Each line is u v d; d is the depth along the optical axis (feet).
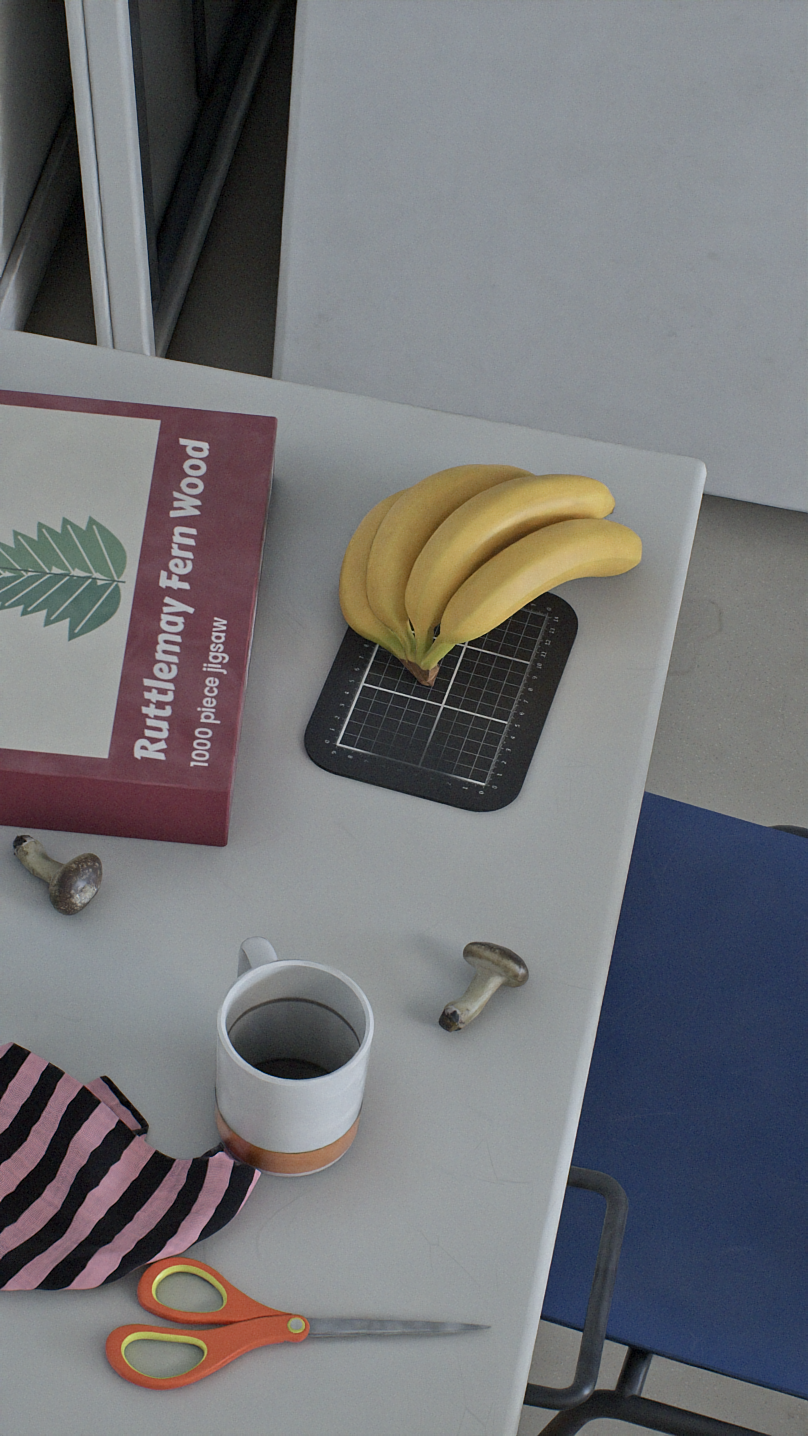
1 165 10.684
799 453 10.690
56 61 11.188
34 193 11.229
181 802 6.952
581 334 10.493
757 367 10.464
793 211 10.004
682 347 10.459
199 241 11.511
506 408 10.771
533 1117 6.719
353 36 9.826
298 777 7.180
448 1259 6.514
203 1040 6.770
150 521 7.334
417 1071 6.763
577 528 7.307
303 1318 6.386
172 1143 6.624
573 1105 6.746
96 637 7.131
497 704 7.324
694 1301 7.561
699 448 10.749
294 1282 6.460
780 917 8.213
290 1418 6.290
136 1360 6.338
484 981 6.829
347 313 10.599
